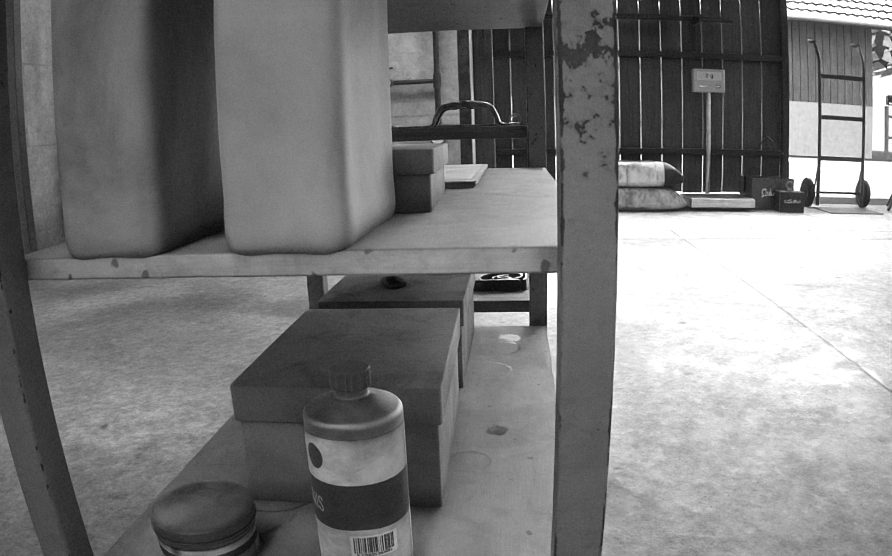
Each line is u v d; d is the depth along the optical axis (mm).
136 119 433
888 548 710
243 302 2099
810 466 946
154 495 939
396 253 444
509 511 676
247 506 592
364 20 492
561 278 404
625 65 4219
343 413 523
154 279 2495
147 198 447
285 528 649
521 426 877
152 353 1609
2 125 434
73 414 1226
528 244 444
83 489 940
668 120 4277
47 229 2714
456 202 702
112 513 879
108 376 1445
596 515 439
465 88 2921
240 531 570
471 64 3067
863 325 1619
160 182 454
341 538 538
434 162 614
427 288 1057
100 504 901
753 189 3978
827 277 2171
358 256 447
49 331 1811
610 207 390
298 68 416
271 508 687
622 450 1061
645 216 3751
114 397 1320
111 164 444
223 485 631
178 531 545
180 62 479
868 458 943
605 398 418
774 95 4163
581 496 436
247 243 445
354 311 937
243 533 578
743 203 3895
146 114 435
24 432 469
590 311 406
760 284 2109
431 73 2921
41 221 2668
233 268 457
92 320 1925
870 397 1171
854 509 811
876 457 942
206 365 1520
